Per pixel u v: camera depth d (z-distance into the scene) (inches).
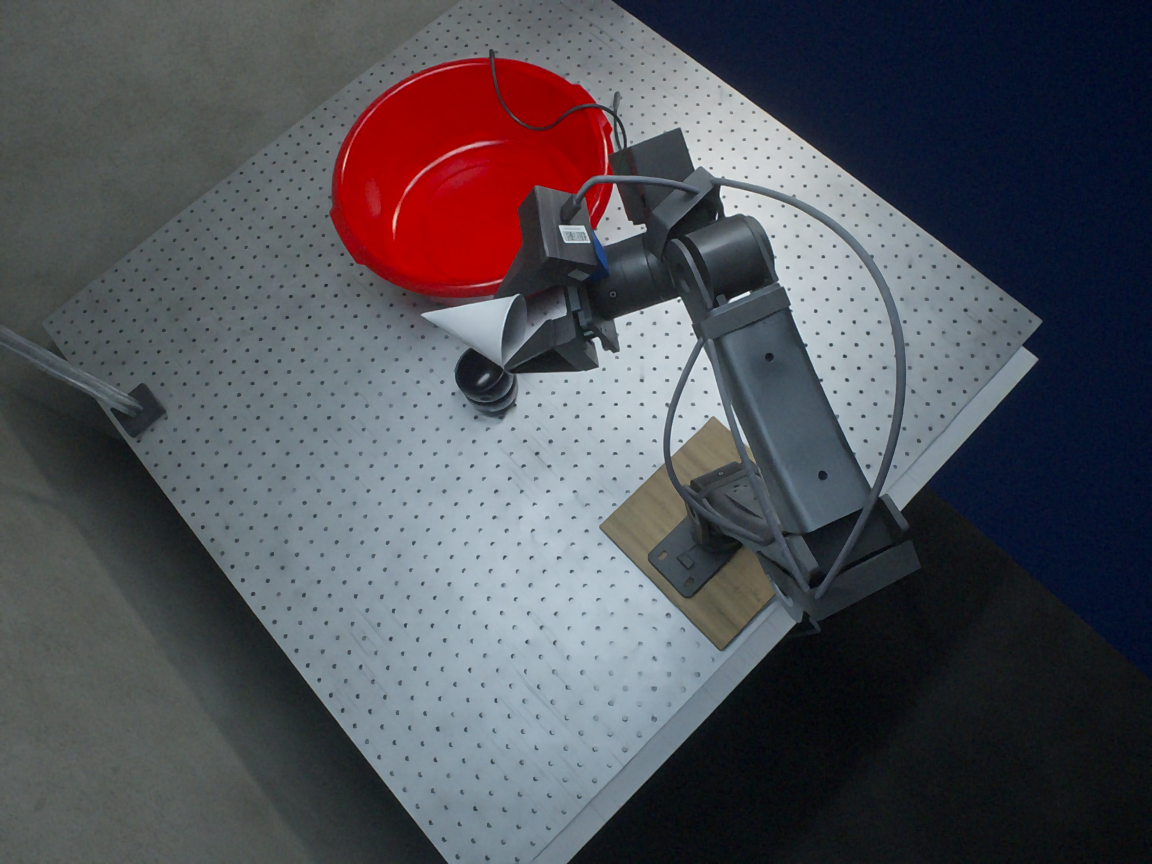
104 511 48.01
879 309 40.92
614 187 44.53
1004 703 66.35
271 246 44.78
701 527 32.32
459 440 40.04
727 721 67.47
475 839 34.21
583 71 47.52
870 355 40.22
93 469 51.79
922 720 66.38
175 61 42.62
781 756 66.23
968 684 67.08
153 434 41.31
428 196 45.07
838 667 68.32
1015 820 63.27
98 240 47.11
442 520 38.69
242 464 40.39
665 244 22.27
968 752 65.27
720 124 45.52
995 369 39.39
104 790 28.12
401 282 37.25
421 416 40.62
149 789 30.43
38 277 45.76
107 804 27.66
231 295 43.86
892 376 39.64
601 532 37.97
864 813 64.30
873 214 42.85
